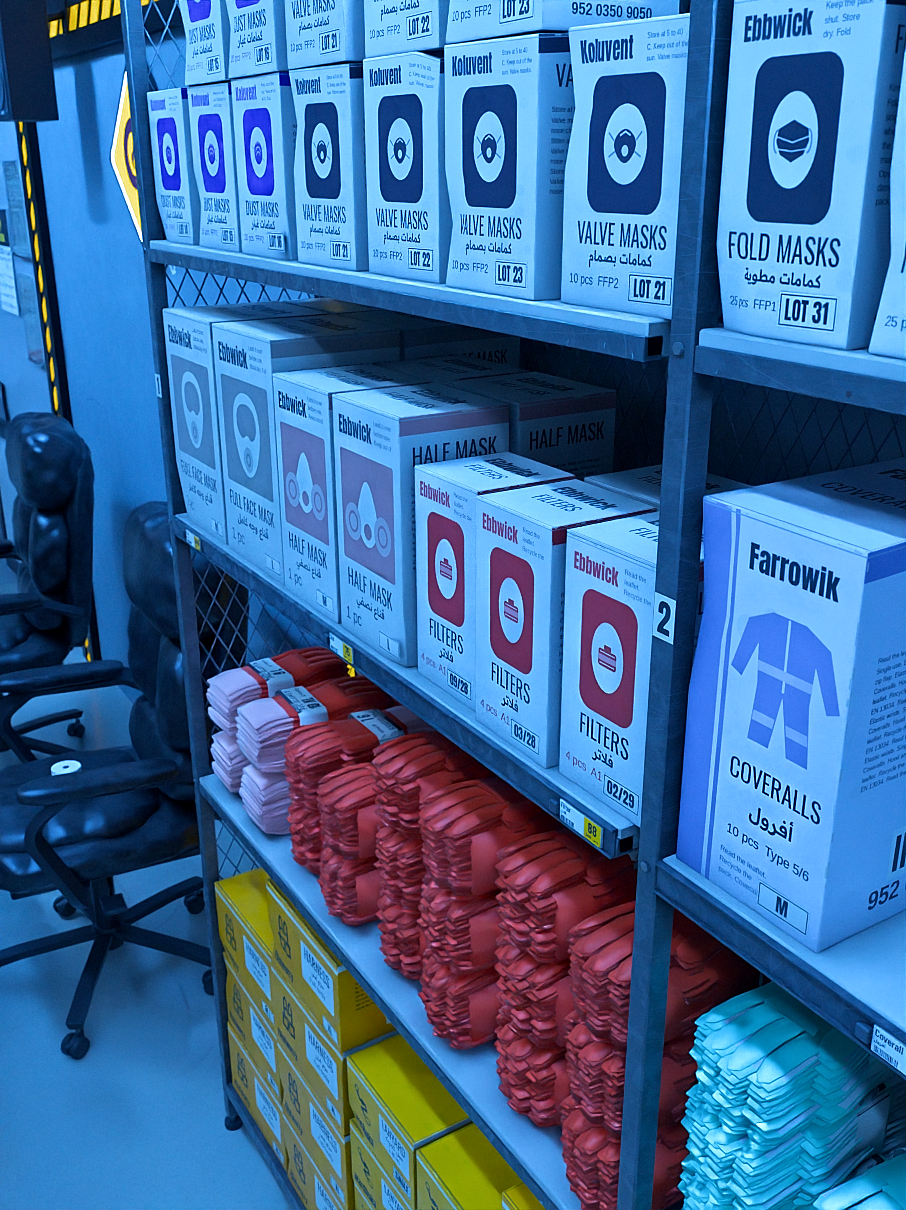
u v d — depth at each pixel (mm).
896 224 674
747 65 739
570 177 925
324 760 1734
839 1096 987
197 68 1511
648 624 947
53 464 3357
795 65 708
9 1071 2547
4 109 3240
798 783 832
